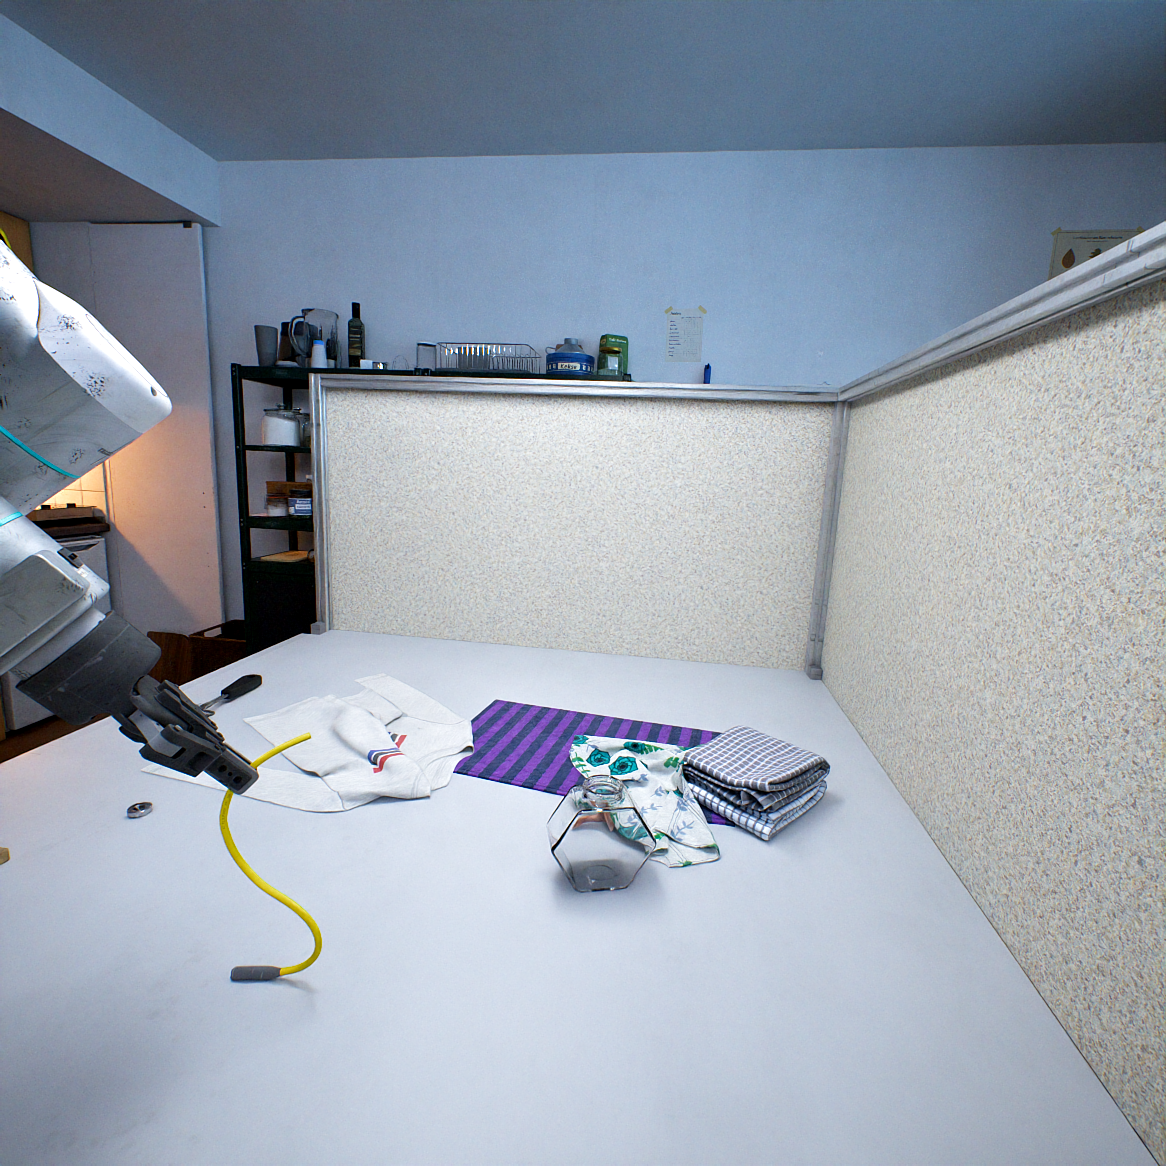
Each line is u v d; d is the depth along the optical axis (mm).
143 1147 411
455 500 1542
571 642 1559
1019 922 608
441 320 2639
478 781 901
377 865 705
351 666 1368
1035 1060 503
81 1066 462
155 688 483
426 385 1473
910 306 2379
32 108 1900
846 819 846
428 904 647
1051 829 570
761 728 1136
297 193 2632
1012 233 2290
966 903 687
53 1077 453
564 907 652
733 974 575
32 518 2673
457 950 588
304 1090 452
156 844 724
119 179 2268
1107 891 495
